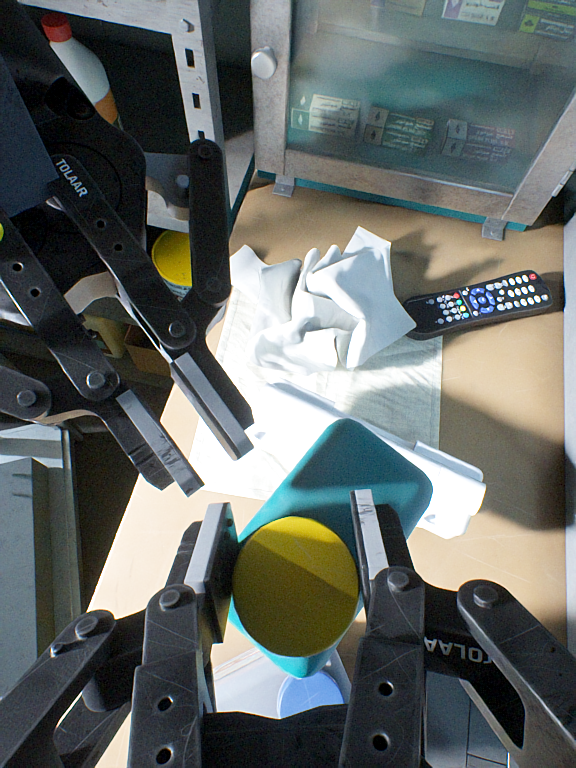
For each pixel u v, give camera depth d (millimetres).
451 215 724
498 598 108
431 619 110
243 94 933
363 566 123
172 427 571
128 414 146
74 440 1501
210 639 126
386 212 729
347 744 78
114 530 1422
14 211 144
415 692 85
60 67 152
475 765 397
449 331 630
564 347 633
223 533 145
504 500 552
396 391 602
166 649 105
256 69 550
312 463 178
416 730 79
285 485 177
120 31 972
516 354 634
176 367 152
